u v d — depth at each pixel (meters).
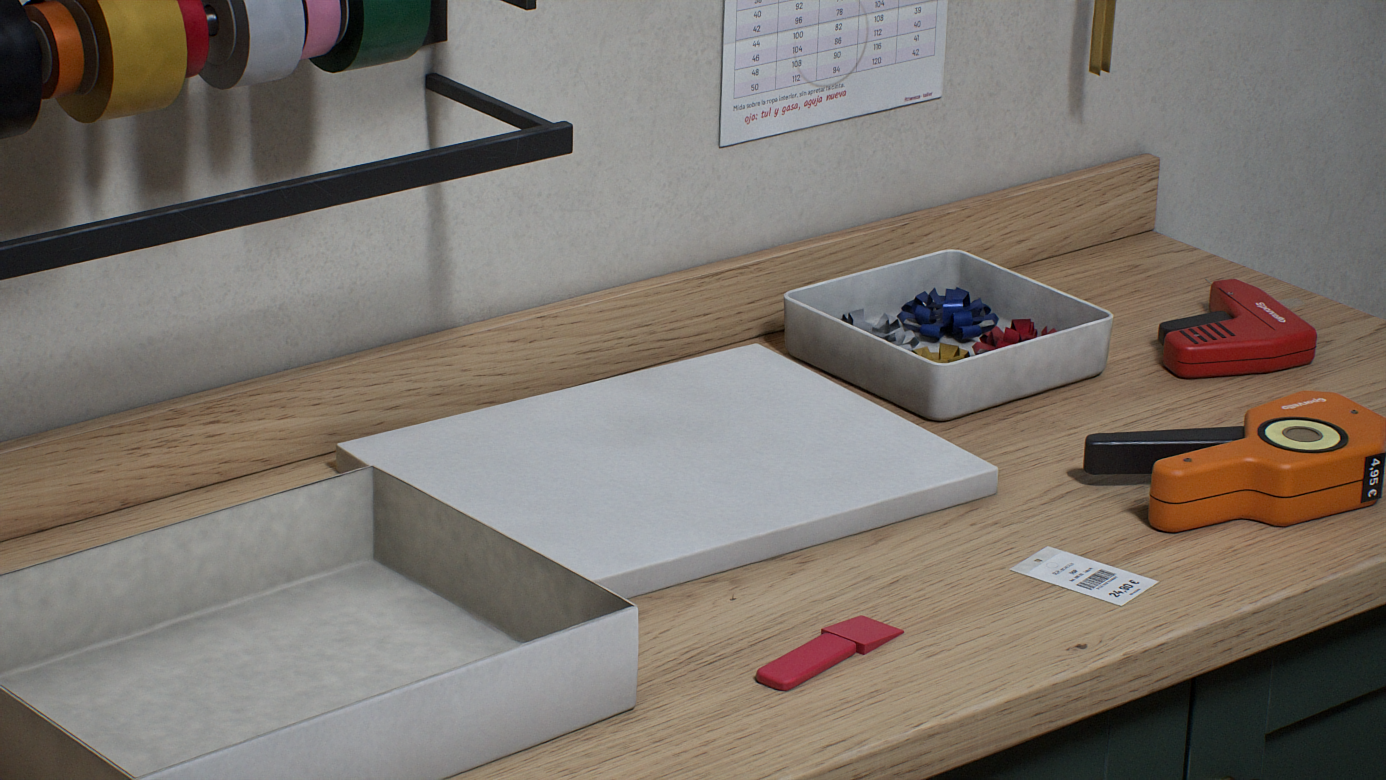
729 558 2.155
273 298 2.261
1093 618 2.110
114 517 2.207
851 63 2.516
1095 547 2.205
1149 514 2.232
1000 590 2.143
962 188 2.633
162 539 2.043
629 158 2.415
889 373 2.404
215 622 2.068
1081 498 2.275
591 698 1.957
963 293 2.533
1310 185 2.893
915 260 2.555
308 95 2.228
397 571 2.137
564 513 2.183
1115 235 2.734
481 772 1.911
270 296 2.259
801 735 1.961
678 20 2.404
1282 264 2.902
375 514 2.142
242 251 2.234
